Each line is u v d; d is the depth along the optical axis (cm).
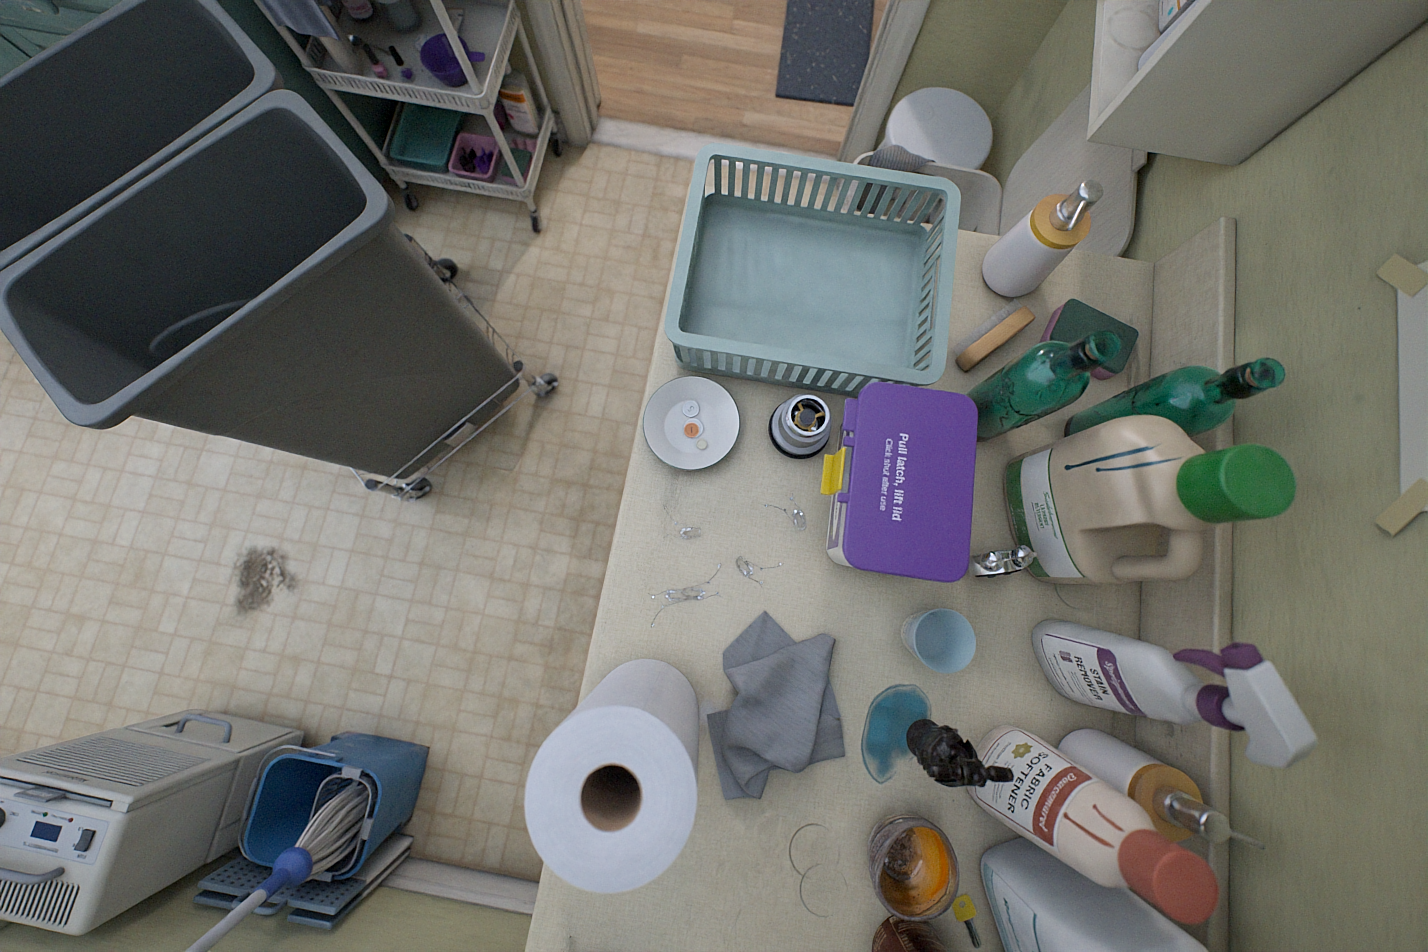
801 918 59.0
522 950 118.5
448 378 123.9
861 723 62.6
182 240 87.0
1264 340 57.7
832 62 186.1
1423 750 39.8
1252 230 61.5
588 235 174.3
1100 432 51.7
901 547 53.7
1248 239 61.8
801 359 59.7
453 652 151.1
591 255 173.1
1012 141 130.1
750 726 59.4
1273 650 51.2
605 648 63.7
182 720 128.2
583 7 189.9
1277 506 40.6
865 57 186.3
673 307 60.6
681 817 39.6
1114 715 63.1
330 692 148.8
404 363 108.2
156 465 159.3
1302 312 54.3
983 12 119.9
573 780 39.9
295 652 150.5
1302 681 48.4
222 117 80.7
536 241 173.7
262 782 121.3
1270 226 59.4
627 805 43.4
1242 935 49.5
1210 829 46.0
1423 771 39.6
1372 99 51.4
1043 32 121.7
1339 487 48.2
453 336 113.2
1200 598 57.5
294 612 152.4
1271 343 56.9
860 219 71.8
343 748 132.7
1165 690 47.6
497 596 153.9
